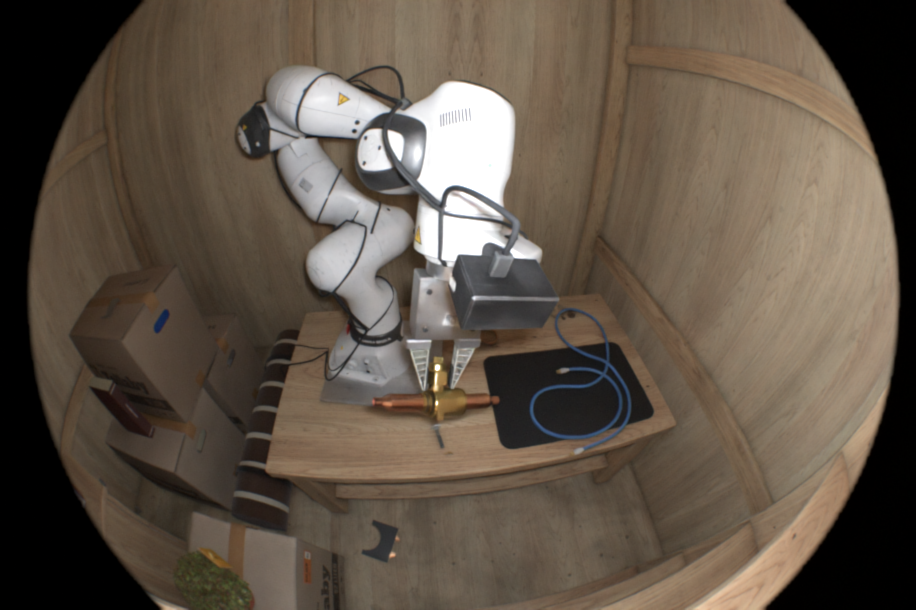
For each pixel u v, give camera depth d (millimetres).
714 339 632
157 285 606
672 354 780
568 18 709
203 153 802
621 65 783
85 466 322
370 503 880
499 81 844
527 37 754
